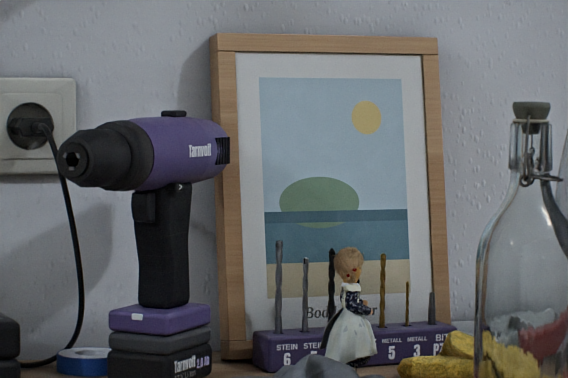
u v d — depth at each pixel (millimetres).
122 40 1347
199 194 1380
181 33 1364
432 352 1345
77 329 1297
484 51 1465
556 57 1492
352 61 1394
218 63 1349
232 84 1351
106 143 1140
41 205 1332
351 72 1393
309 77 1379
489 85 1469
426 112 1412
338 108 1386
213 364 1329
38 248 1334
